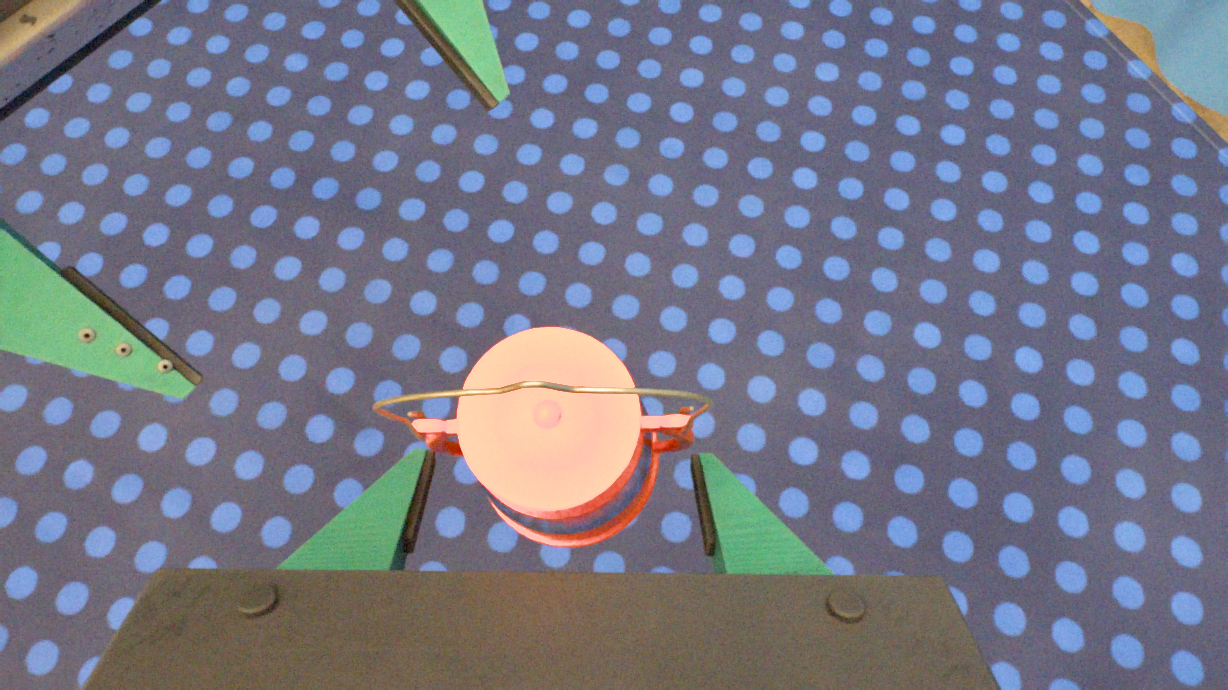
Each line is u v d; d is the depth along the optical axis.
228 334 0.521
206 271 0.539
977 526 0.475
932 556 0.468
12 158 0.573
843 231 0.551
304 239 0.548
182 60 0.607
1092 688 0.441
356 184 0.565
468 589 0.131
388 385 0.508
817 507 0.479
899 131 0.583
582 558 0.467
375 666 0.118
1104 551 0.469
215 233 0.550
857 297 0.532
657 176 0.568
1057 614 0.456
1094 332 0.523
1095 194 0.563
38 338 0.146
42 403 0.503
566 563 0.466
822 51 0.611
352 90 0.596
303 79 0.600
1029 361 0.515
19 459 0.489
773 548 0.176
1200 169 0.571
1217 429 0.498
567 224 0.553
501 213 0.556
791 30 0.619
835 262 0.542
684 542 0.471
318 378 0.510
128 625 0.123
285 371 0.511
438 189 0.564
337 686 0.115
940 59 0.608
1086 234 0.551
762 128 0.584
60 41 0.146
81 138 0.579
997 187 0.565
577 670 0.119
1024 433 0.497
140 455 0.490
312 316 0.526
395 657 0.120
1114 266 0.541
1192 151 0.577
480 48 0.180
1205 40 0.563
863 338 0.521
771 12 0.626
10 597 0.459
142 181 0.566
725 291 0.534
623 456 0.139
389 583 0.132
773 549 0.176
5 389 0.506
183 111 0.589
